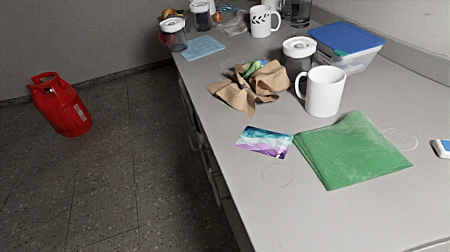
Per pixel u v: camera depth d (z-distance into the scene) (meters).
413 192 0.447
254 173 0.519
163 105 2.319
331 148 0.534
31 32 2.297
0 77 2.451
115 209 1.560
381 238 0.398
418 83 0.668
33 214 1.611
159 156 1.847
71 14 2.294
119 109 2.357
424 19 0.675
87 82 2.706
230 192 0.495
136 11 2.446
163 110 2.261
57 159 1.958
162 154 1.859
